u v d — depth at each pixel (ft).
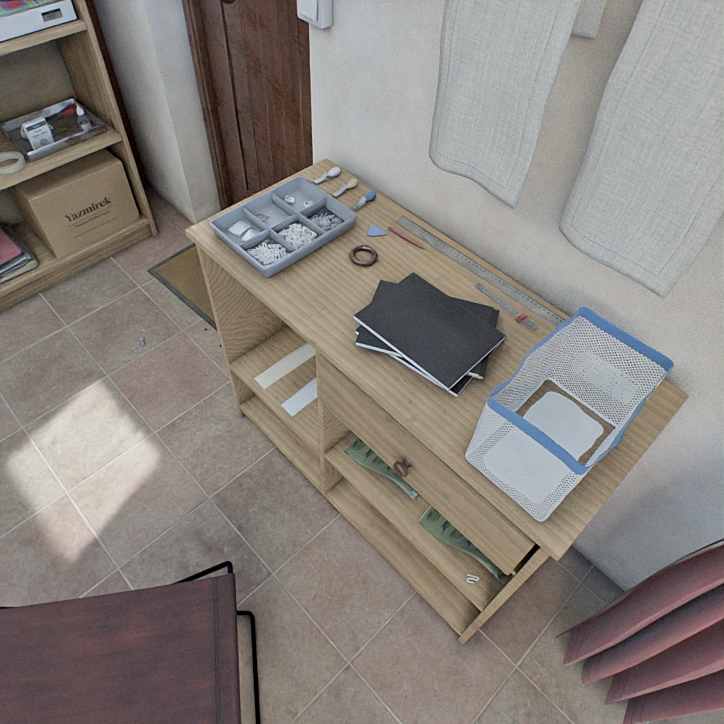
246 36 5.646
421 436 3.051
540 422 3.122
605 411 3.133
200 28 6.055
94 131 6.399
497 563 3.170
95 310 6.898
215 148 7.213
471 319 3.421
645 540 4.447
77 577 4.957
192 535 5.229
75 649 3.477
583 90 2.856
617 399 3.017
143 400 6.119
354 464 4.550
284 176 6.589
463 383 3.234
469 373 3.229
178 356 6.503
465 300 3.559
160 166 7.718
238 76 6.148
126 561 5.064
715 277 2.880
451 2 2.755
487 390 3.248
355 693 4.487
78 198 6.668
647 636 3.597
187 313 6.913
